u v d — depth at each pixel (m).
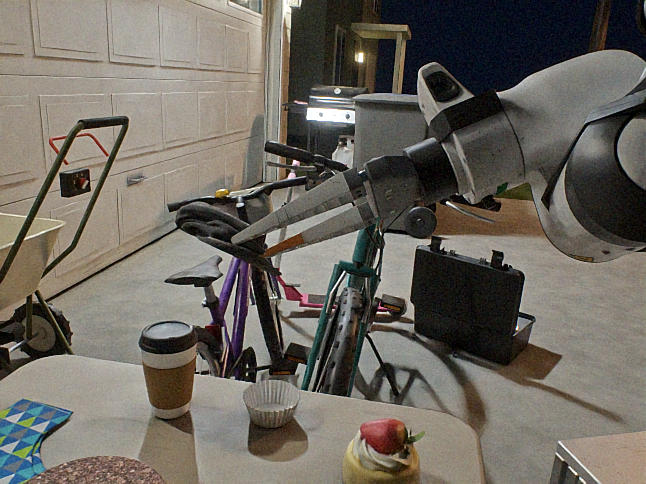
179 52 3.761
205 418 0.640
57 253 2.704
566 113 0.445
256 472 0.557
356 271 1.376
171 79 3.699
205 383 0.712
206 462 0.567
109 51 2.954
